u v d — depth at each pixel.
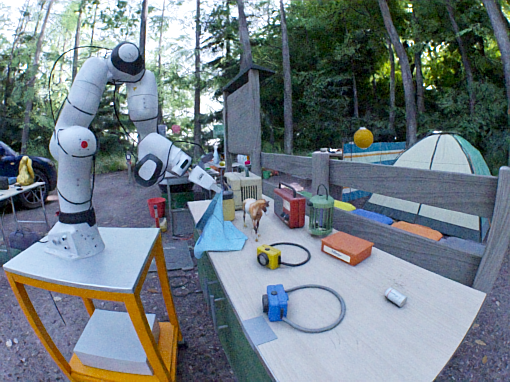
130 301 0.397
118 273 0.449
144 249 0.597
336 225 0.913
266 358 0.250
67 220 0.482
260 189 1.079
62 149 0.444
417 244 0.524
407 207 2.169
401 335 0.232
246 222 0.903
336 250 0.553
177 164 0.675
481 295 0.220
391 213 2.356
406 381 0.138
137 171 0.651
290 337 0.293
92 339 0.502
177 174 0.684
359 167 0.787
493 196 0.303
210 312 0.637
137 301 0.408
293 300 0.400
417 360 0.166
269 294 0.366
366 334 0.263
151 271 1.530
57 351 0.367
